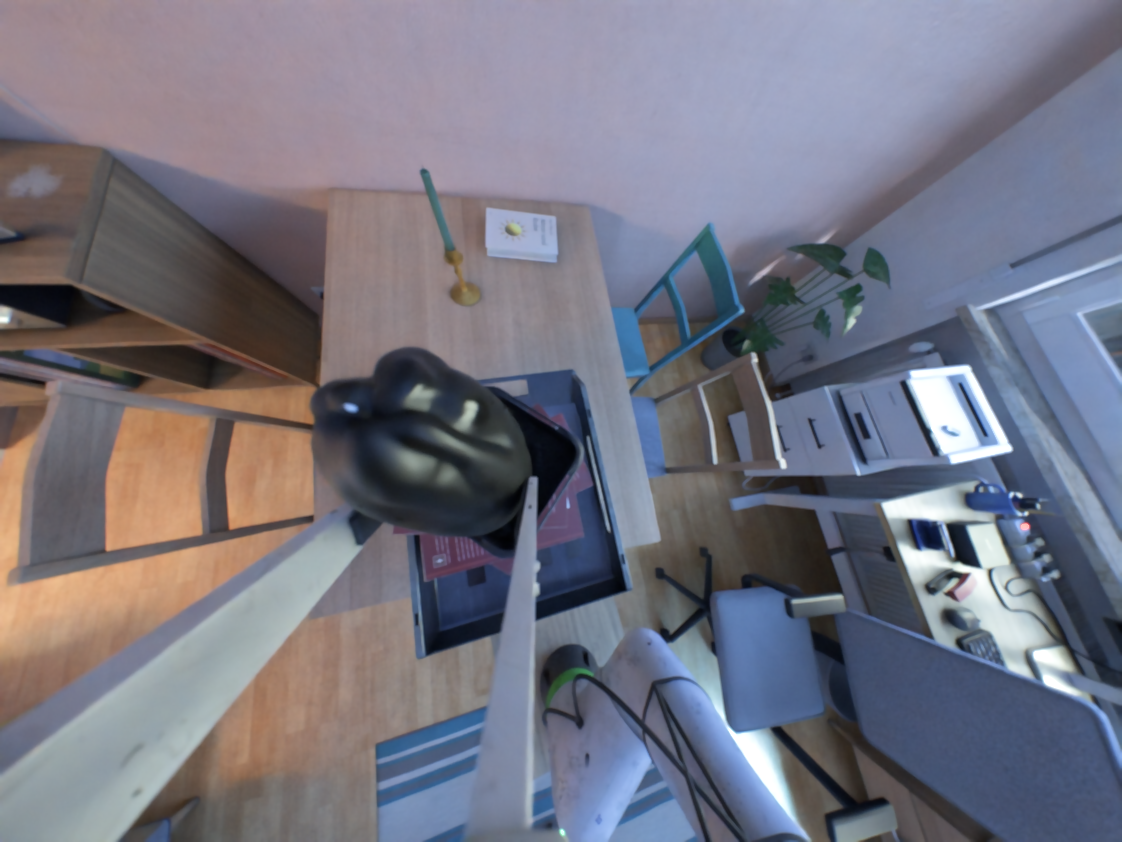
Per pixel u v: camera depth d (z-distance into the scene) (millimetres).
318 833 934
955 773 642
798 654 925
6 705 877
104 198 579
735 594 950
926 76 688
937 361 1058
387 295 672
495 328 704
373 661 1072
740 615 922
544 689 550
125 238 603
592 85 613
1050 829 529
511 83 591
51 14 438
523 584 58
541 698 575
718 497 1516
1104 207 730
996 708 593
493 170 751
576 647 600
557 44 547
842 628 867
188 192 697
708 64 608
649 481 1464
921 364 1104
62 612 950
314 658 1042
